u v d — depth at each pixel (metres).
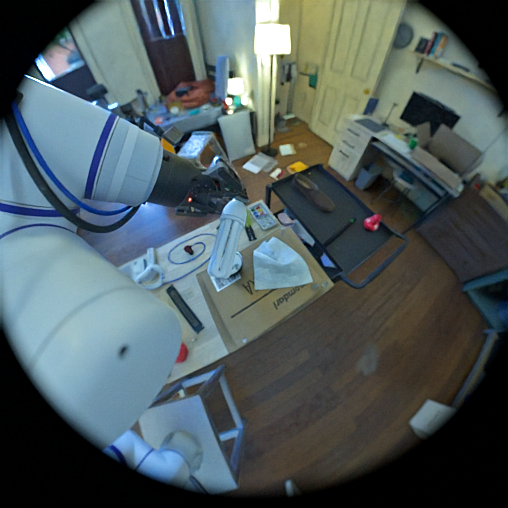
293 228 1.166
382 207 1.819
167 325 0.080
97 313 0.054
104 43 1.616
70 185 0.112
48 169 0.082
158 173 0.168
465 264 1.152
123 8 1.374
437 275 1.327
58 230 0.096
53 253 0.071
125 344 0.053
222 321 0.542
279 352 1.113
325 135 2.542
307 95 2.619
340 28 1.392
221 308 0.516
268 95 1.933
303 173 1.002
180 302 0.665
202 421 0.507
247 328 0.482
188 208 0.282
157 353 0.075
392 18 0.917
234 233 0.278
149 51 2.164
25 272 0.053
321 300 1.309
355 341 1.114
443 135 1.070
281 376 1.020
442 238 1.343
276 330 1.201
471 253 1.093
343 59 1.609
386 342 1.079
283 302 0.522
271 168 2.226
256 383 1.000
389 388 0.887
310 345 1.128
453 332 1.017
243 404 0.920
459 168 1.052
